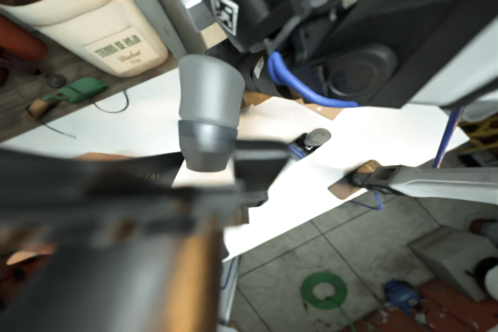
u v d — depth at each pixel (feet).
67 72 1.499
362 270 3.649
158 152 1.312
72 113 1.347
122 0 0.997
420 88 0.219
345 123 1.341
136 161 0.264
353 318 3.540
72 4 0.895
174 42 2.311
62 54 1.518
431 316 3.061
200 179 1.289
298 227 3.749
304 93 0.281
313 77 0.254
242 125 1.338
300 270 3.647
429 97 0.226
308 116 1.345
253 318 3.537
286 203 1.269
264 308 3.560
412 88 0.224
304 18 0.210
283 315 3.545
